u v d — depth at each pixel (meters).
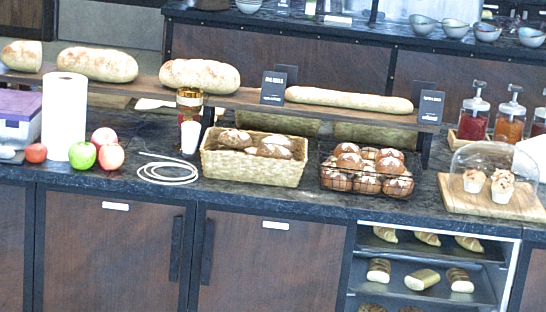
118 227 2.839
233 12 5.303
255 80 5.345
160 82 3.210
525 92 5.294
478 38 5.289
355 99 3.142
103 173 2.793
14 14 8.000
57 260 2.884
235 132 2.955
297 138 3.036
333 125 3.494
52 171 2.764
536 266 2.816
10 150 2.766
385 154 2.938
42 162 2.823
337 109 3.136
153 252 2.860
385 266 3.028
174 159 2.961
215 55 5.310
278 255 2.844
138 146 3.048
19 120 2.848
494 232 2.756
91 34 8.107
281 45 5.275
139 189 2.766
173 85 3.112
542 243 2.790
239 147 2.951
